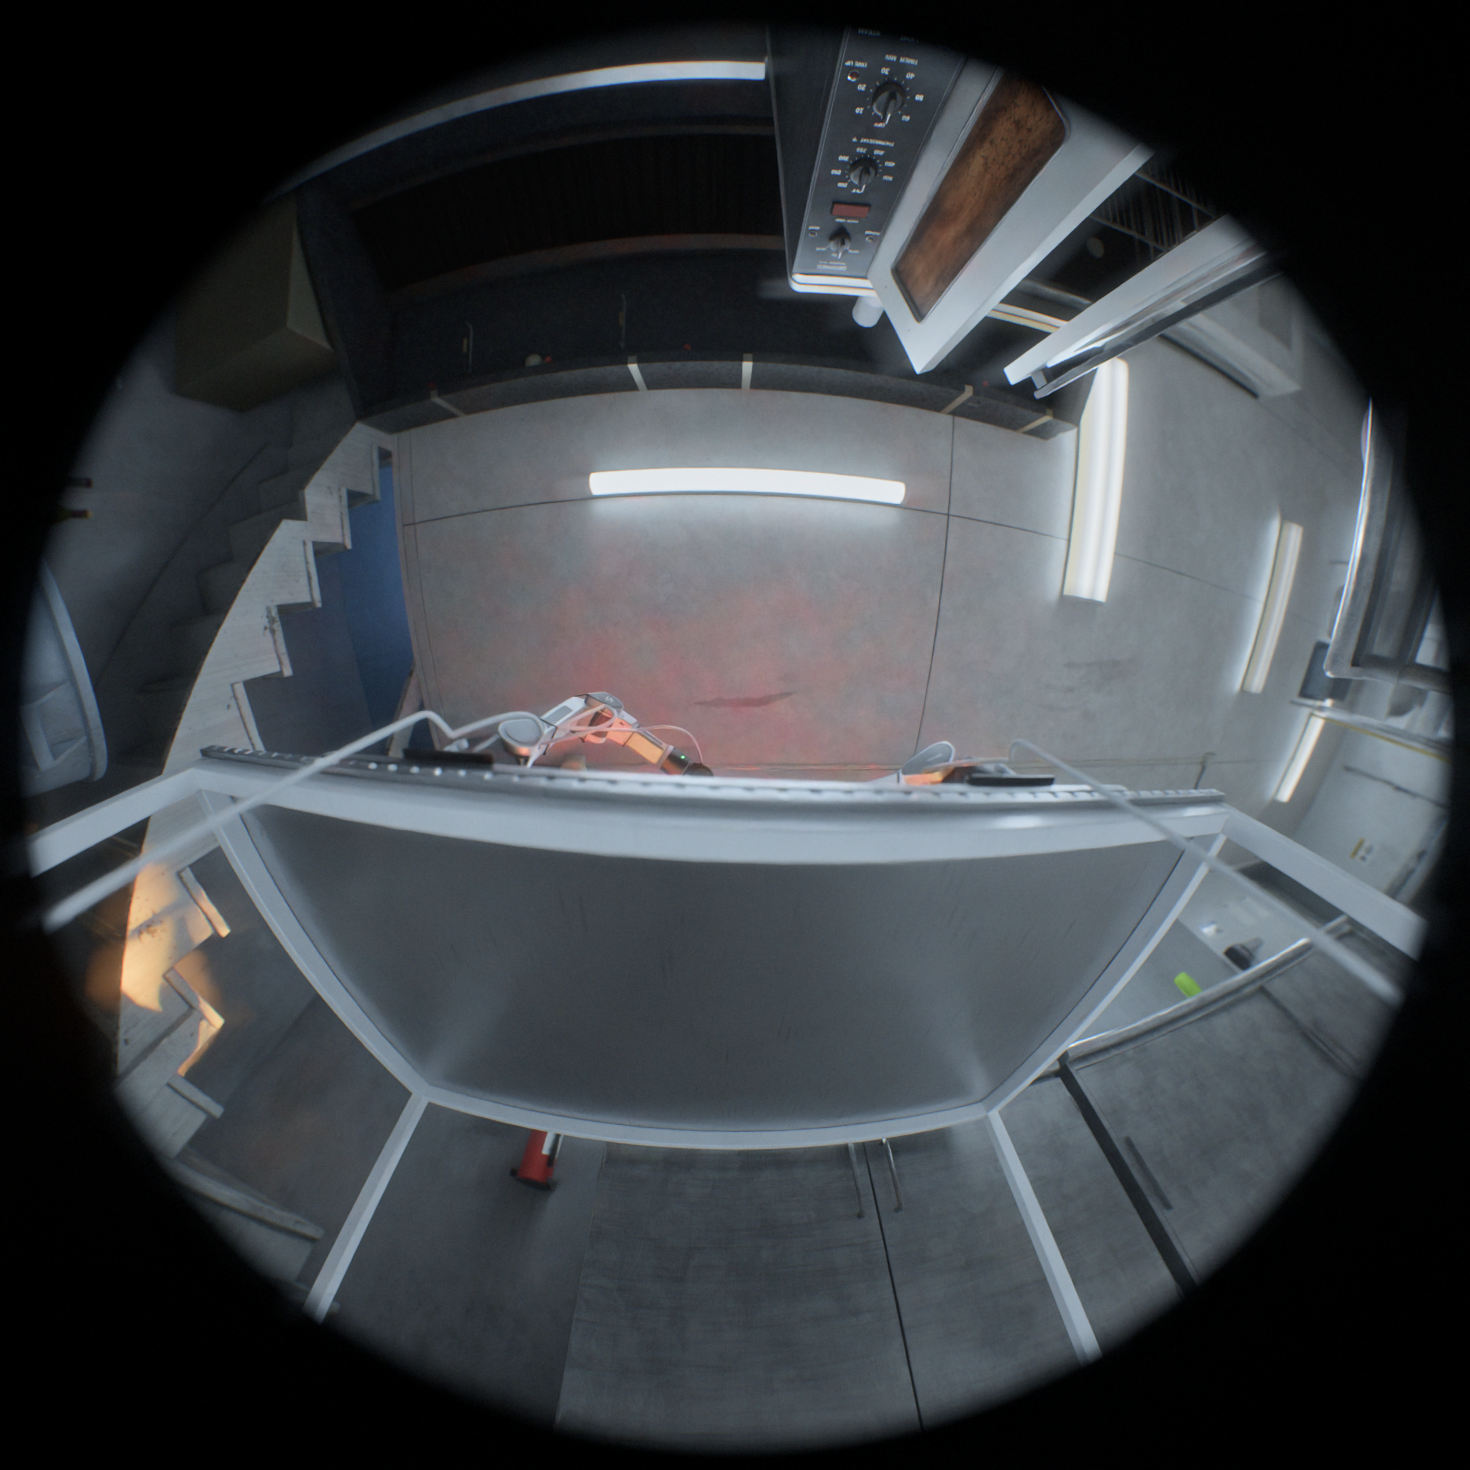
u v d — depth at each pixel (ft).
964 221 1.104
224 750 0.997
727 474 4.188
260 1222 1.338
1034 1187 1.744
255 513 3.603
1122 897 1.293
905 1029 1.558
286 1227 1.510
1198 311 0.888
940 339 1.823
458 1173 2.977
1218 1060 2.110
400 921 1.266
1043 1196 1.664
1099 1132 2.027
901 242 1.487
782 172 1.633
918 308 1.809
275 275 1.697
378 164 1.528
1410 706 2.217
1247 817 0.976
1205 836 1.122
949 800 1.066
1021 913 1.270
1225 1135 1.507
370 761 1.142
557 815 0.949
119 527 1.858
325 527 3.236
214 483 2.908
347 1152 2.732
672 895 1.170
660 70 1.007
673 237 2.970
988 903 1.234
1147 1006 4.725
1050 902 1.259
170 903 1.676
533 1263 2.279
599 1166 3.426
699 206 2.667
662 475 4.174
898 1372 0.882
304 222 1.510
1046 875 1.199
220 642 2.227
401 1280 1.736
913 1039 1.609
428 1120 3.474
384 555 6.658
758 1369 0.970
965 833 0.975
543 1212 2.806
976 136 0.713
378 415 3.295
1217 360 3.106
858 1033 1.546
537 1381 1.275
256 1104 2.722
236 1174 1.873
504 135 1.698
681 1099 1.842
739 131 1.937
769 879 1.148
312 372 2.830
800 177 1.308
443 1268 1.986
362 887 1.201
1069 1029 1.640
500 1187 2.959
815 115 0.874
